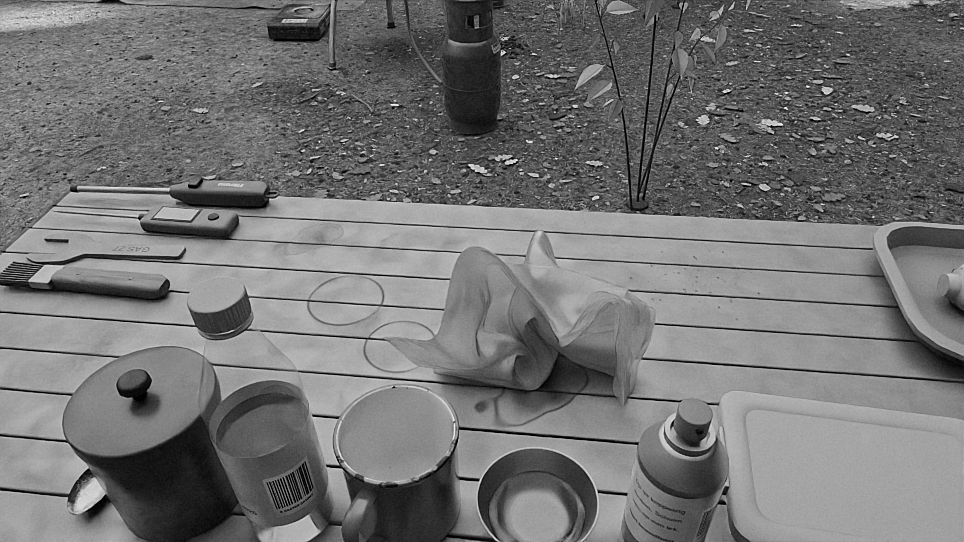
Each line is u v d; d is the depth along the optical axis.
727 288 0.689
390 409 0.490
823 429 0.478
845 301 0.669
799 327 0.642
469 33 2.432
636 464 0.400
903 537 0.413
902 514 0.425
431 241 0.765
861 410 0.488
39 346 0.646
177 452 0.436
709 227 0.773
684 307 0.668
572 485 0.495
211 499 0.478
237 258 0.748
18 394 0.599
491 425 0.560
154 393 0.453
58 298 0.701
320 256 0.747
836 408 0.490
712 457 0.374
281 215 0.813
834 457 0.459
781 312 0.659
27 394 0.599
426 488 0.430
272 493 0.431
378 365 0.616
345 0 4.055
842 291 0.681
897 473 0.448
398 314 0.670
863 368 0.600
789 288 0.687
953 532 0.415
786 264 0.718
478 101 2.570
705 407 0.371
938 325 0.634
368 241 0.767
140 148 2.644
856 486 0.441
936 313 0.647
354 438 0.479
